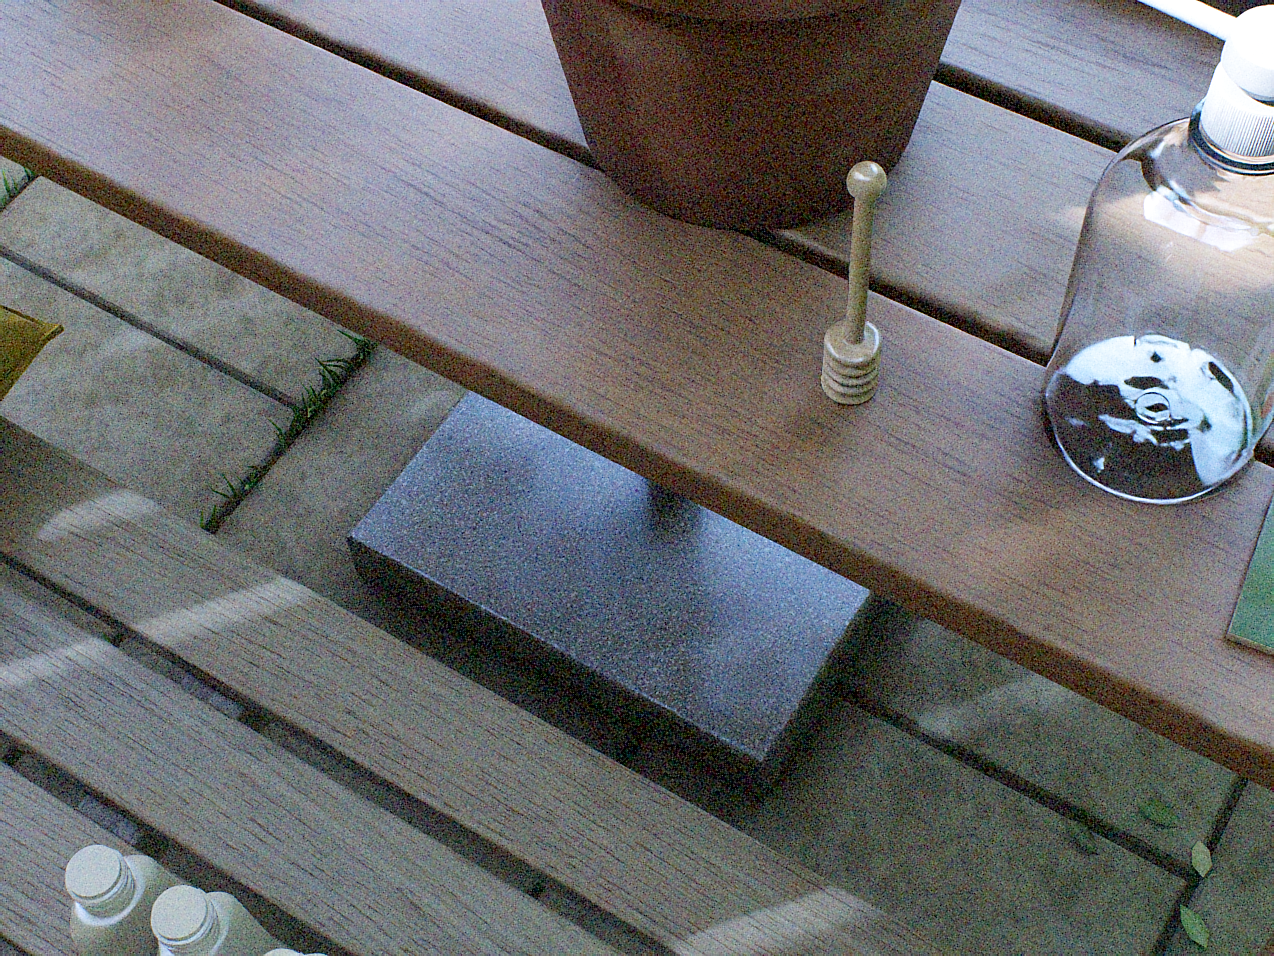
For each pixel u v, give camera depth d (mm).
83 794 1370
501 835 866
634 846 861
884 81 627
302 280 690
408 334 674
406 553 1406
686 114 628
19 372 961
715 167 653
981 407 641
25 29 768
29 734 906
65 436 1555
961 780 1350
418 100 736
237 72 749
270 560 1478
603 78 636
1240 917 1283
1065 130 724
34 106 742
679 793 1353
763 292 674
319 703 909
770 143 638
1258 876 1299
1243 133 504
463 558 1401
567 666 1358
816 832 1332
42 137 732
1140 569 603
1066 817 1333
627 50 609
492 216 700
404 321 673
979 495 621
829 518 618
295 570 1472
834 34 588
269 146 725
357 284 683
